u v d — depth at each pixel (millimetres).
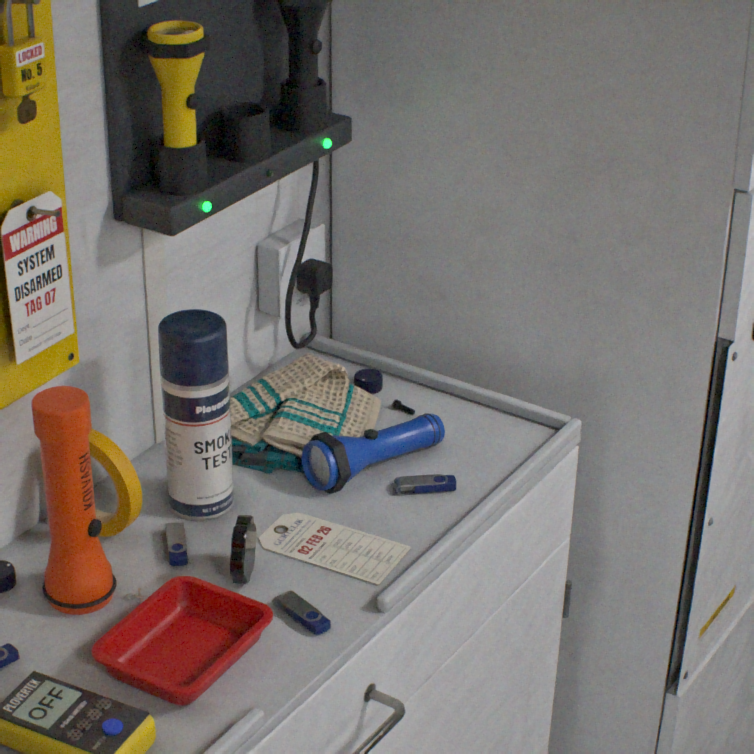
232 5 1564
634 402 1719
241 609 1427
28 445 1534
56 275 1444
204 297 1700
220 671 1366
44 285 1435
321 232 1789
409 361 1878
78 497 1401
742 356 1669
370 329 1891
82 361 1564
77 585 1439
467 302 1791
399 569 1513
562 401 1775
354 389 1758
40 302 1437
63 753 1264
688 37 1492
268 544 1545
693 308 1624
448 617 1574
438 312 1821
